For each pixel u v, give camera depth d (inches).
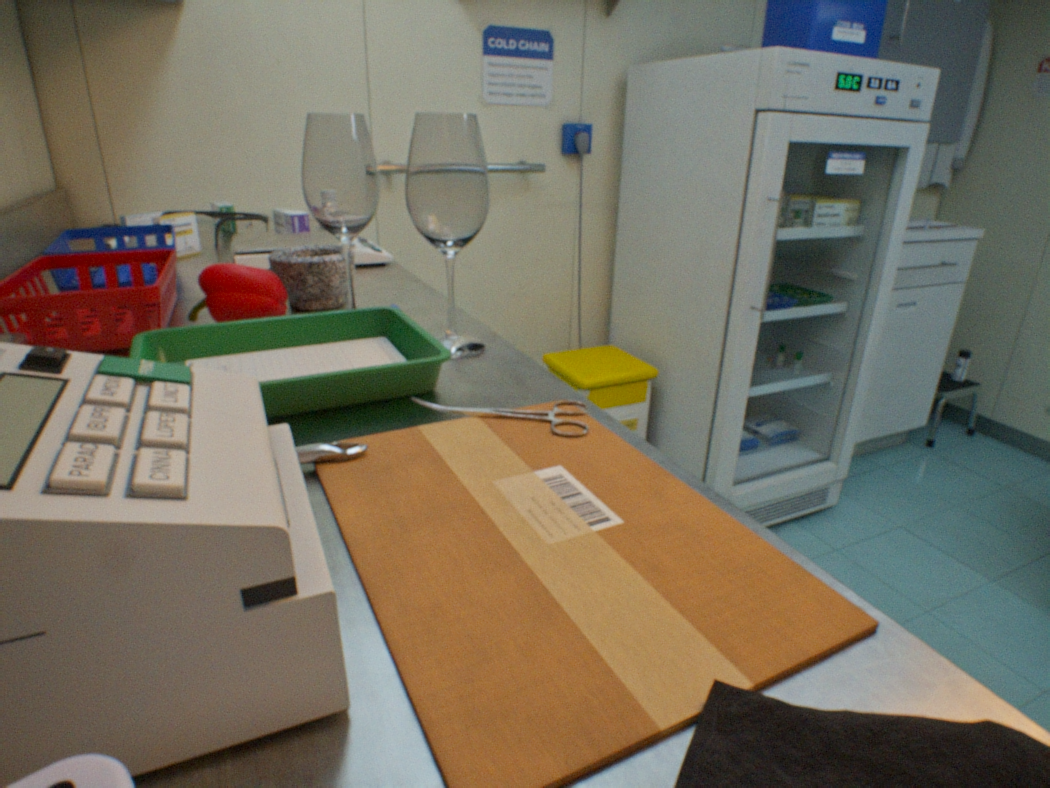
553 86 69.44
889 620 11.90
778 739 8.96
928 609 63.91
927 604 64.62
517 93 67.96
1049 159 88.77
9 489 7.08
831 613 11.80
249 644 8.50
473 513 14.68
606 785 8.74
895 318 83.36
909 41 72.77
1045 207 90.26
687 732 9.57
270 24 56.18
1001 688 54.42
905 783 8.03
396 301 33.20
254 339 24.61
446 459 17.05
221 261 42.18
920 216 103.55
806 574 12.87
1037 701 53.05
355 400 20.49
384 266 41.56
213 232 53.76
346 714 9.72
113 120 53.77
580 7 67.50
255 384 12.57
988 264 98.83
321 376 19.21
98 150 54.09
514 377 23.35
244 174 59.73
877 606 64.29
